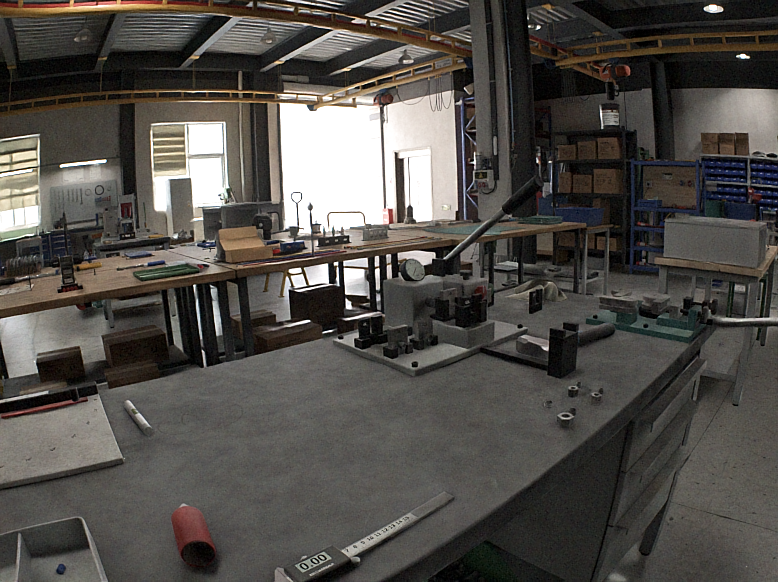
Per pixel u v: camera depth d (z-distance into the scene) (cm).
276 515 49.3
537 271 499.4
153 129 1107.9
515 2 627.1
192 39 1004.0
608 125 614.4
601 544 91.2
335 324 369.5
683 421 103.4
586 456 63.4
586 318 117.3
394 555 42.8
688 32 891.7
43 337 401.8
